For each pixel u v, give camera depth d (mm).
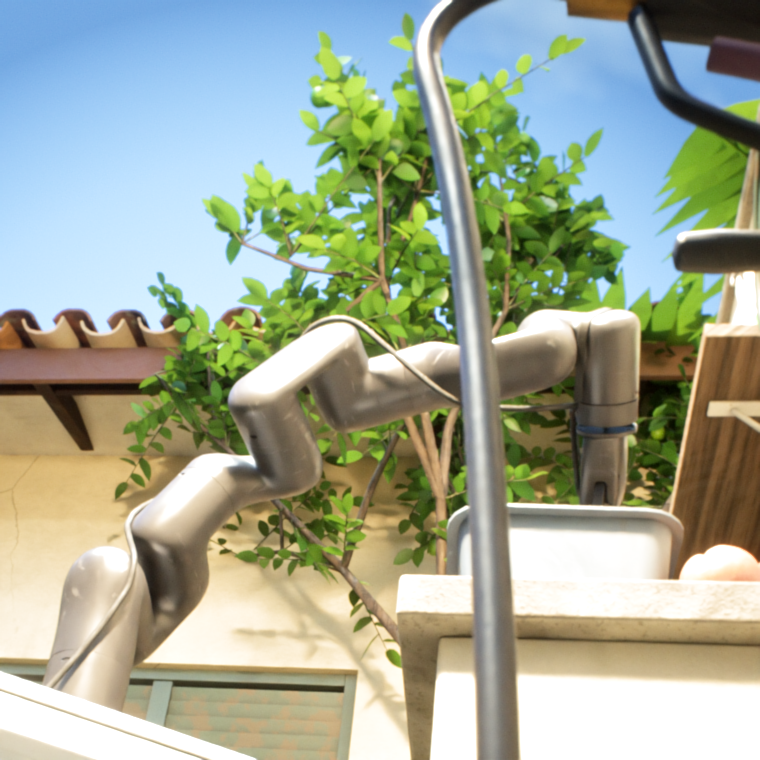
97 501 4188
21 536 4140
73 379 3736
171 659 3781
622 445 1550
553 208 2909
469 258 384
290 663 3719
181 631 3836
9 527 4170
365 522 3993
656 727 1106
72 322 3838
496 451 334
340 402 1576
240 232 2687
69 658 1390
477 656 293
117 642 1415
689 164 2679
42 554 4084
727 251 802
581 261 2869
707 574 1196
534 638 1179
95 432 4212
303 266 2653
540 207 2875
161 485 4194
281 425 1520
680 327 3431
